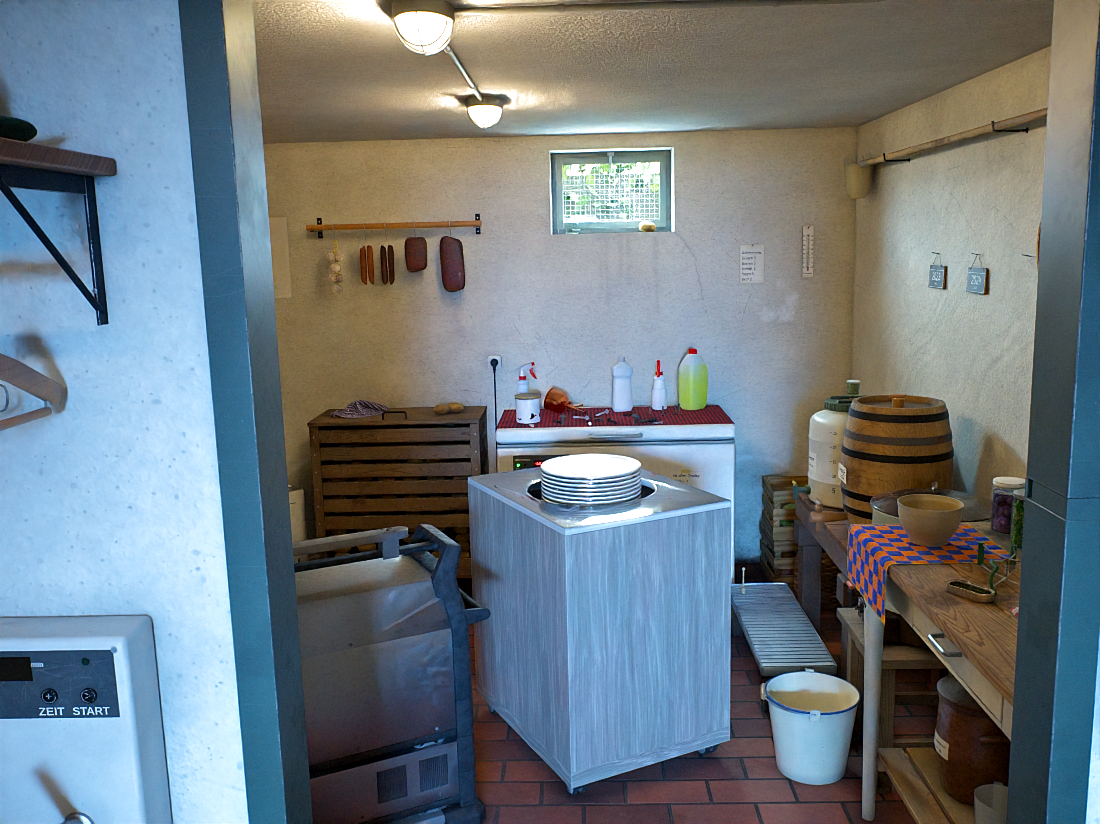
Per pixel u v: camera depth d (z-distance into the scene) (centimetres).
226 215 111.8
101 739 115.9
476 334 487.6
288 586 127.5
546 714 297.0
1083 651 118.4
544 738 300.2
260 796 124.1
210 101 109.7
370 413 472.0
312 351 490.9
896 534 261.7
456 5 213.0
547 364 489.4
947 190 355.7
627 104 371.6
